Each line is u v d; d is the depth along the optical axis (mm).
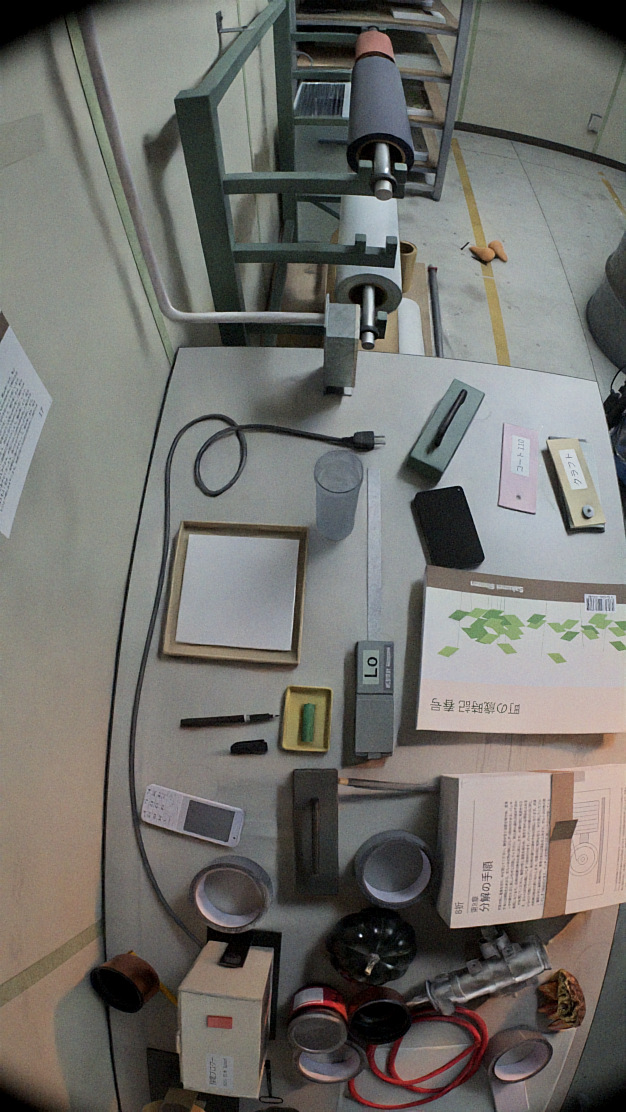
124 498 757
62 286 481
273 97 1425
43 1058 366
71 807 585
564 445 830
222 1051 411
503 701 709
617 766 623
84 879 598
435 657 716
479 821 583
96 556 672
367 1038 529
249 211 1379
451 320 1982
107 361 636
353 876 658
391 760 707
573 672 717
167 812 671
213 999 435
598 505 798
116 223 569
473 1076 535
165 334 842
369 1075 545
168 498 814
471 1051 544
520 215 2240
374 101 713
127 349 696
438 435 778
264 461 838
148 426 828
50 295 461
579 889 543
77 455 590
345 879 657
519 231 2192
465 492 822
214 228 776
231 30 691
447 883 584
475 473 832
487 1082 528
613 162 2476
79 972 527
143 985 543
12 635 470
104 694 711
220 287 916
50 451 523
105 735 711
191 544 788
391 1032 539
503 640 734
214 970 499
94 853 641
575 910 533
